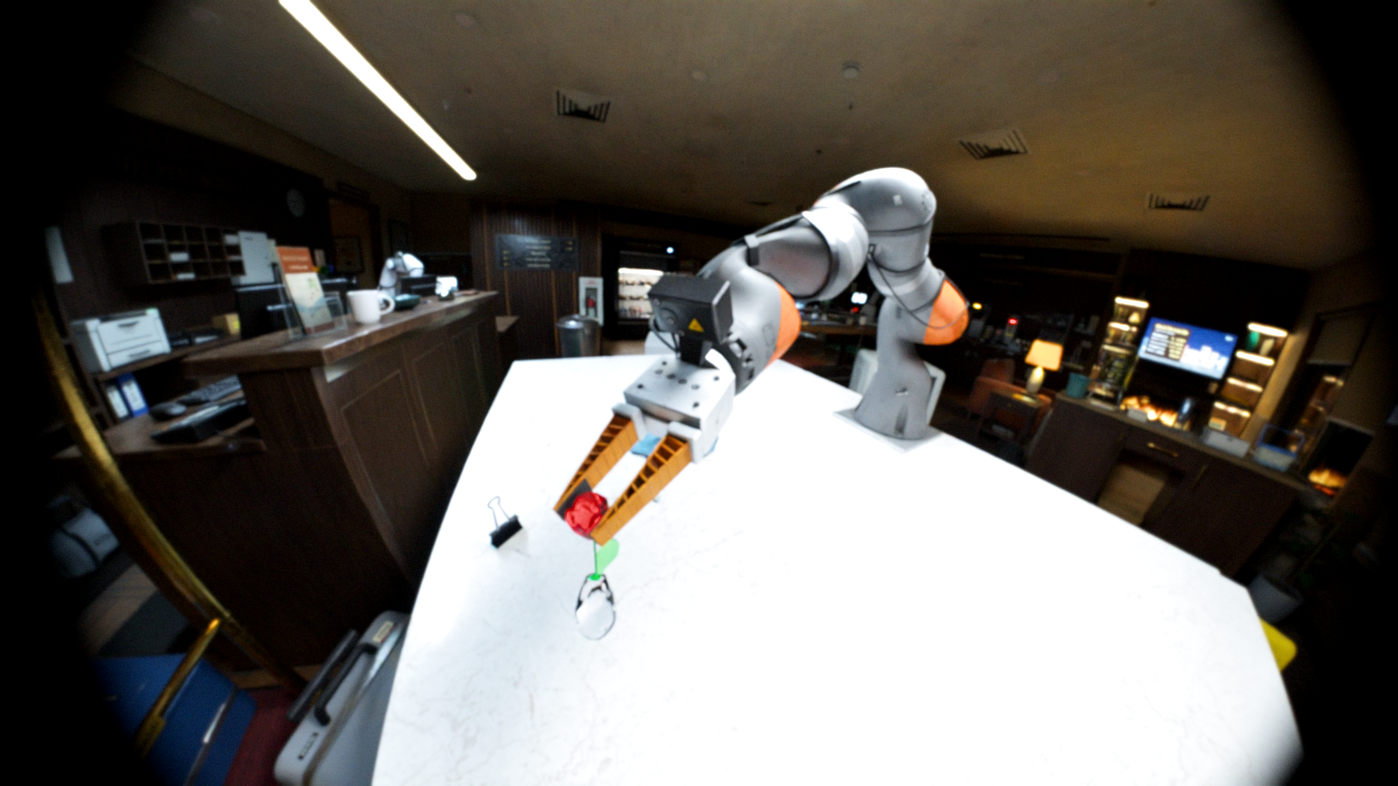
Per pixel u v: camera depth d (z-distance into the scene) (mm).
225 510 360
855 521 500
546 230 3379
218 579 361
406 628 439
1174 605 255
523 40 1260
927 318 674
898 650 284
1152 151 1083
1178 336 2184
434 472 976
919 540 455
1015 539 444
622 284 5739
